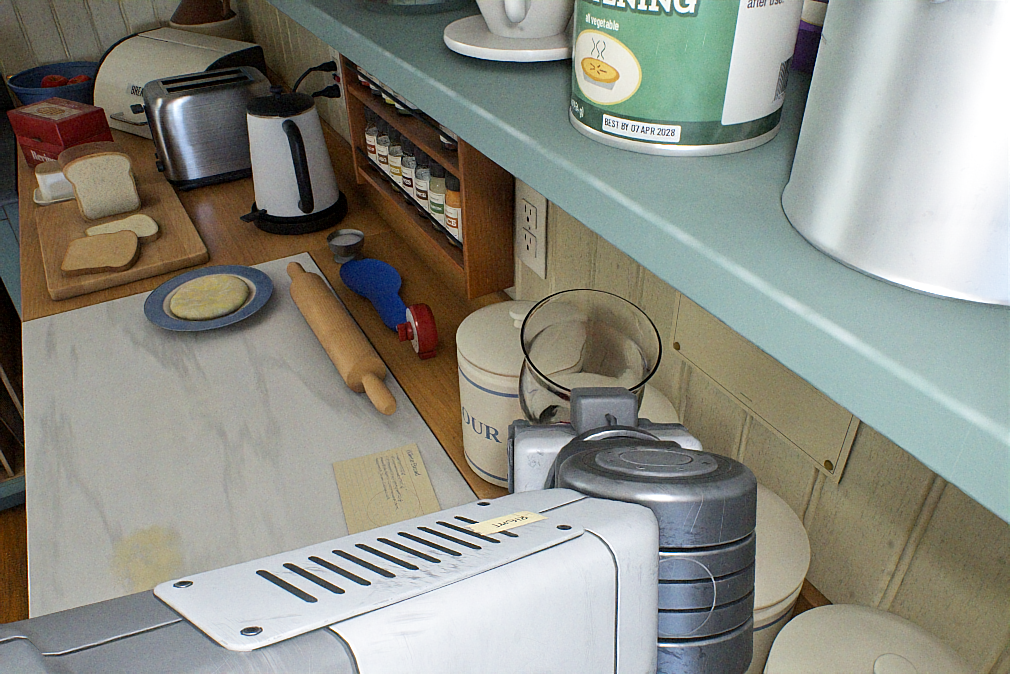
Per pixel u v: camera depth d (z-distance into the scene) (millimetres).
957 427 191
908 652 488
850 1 224
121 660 137
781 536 570
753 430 668
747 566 257
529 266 960
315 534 808
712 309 263
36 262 1315
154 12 2090
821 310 225
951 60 199
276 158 1318
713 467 263
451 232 1034
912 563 551
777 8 298
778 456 648
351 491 857
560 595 194
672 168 315
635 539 220
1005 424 183
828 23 241
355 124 1259
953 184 212
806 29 412
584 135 349
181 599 163
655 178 307
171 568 775
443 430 940
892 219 228
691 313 694
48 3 1965
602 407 384
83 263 1238
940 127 208
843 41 229
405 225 1320
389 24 537
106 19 2043
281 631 148
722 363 675
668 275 280
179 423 960
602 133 338
